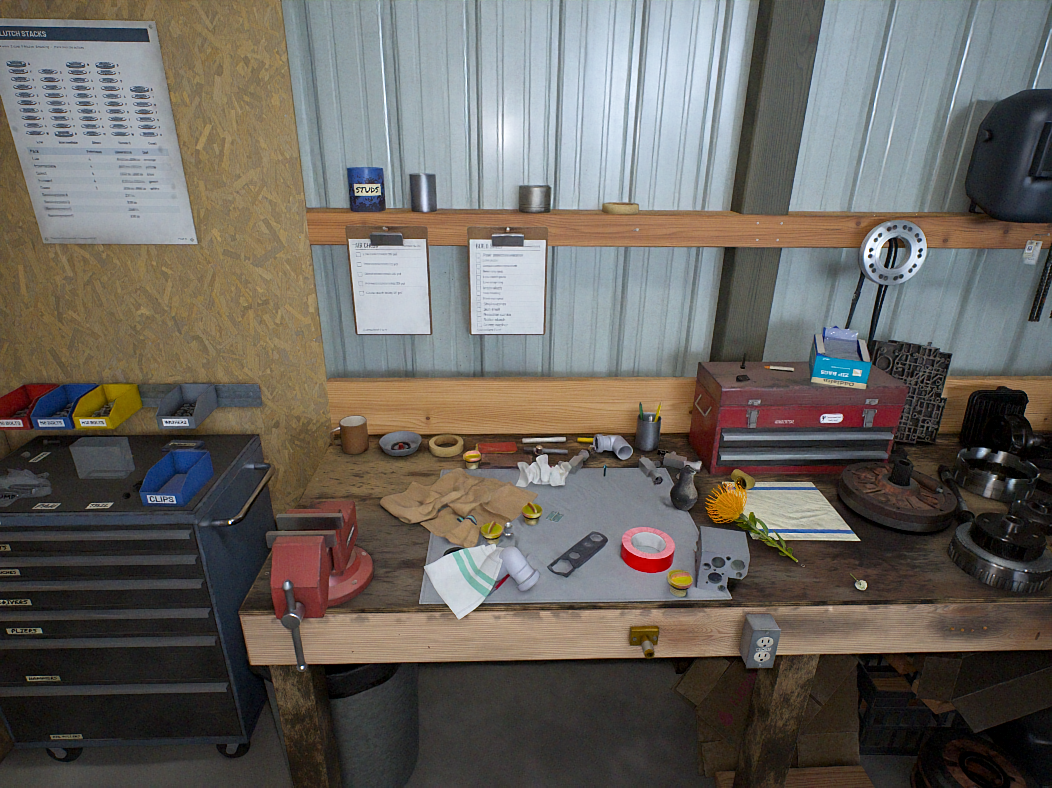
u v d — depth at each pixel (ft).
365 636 4.153
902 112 5.758
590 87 5.582
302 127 5.628
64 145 5.194
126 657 5.462
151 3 4.832
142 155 5.245
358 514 5.066
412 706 5.775
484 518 5.013
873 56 5.621
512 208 5.973
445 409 6.291
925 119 5.789
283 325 5.886
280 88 5.096
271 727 6.569
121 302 5.745
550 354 6.612
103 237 5.497
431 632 4.160
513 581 4.316
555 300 6.354
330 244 5.607
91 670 5.506
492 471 5.739
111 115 5.117
